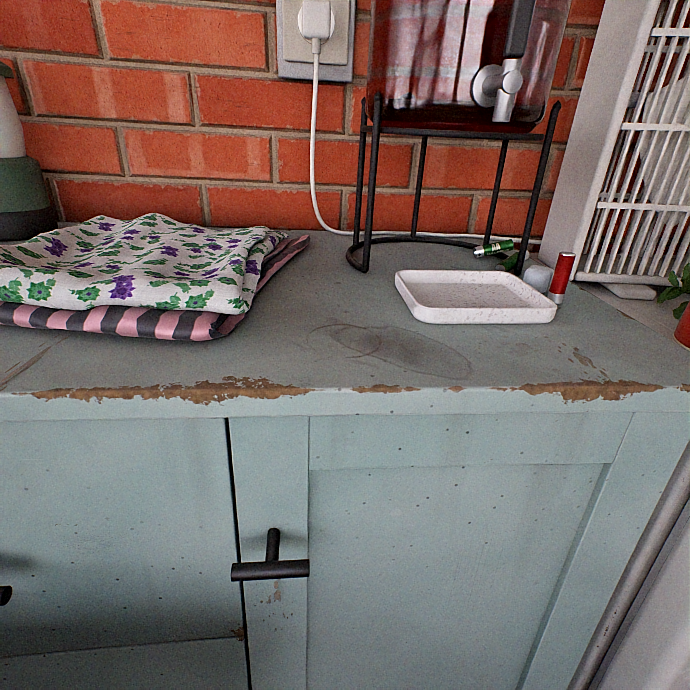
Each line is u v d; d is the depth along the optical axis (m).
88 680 0.413
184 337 0.316
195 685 0.434
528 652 0.477
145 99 0.591
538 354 0.336
